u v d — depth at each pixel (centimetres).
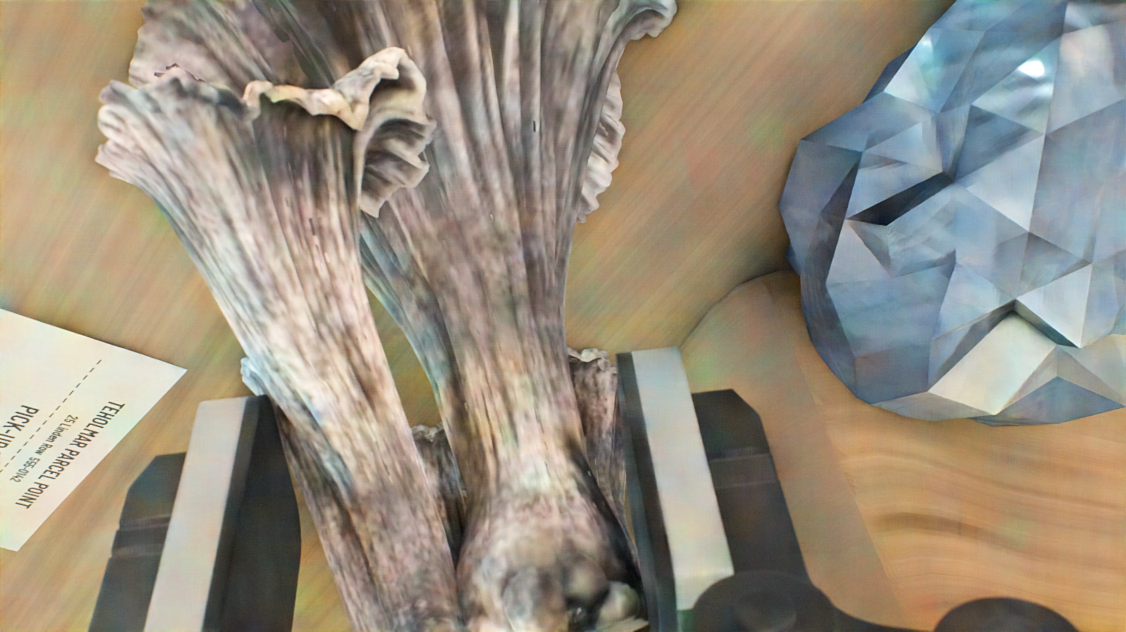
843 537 21.5
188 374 24.1
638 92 21.5
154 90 12.7
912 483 22.2
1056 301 20.6
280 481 15.6
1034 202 19.3
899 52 22.0
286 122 14.2
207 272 14.5
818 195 22.3
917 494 22.0
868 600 20.8
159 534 14.0
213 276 14.4
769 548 13.1
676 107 21.9
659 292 25.1
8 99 19.2
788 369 23.4
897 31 21.7
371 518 14.5
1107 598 23.3
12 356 22.8
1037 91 19.4
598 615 14.2
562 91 18.1
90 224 21.2
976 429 24.6
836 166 22.0
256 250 13.8
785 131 22.8
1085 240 20.1
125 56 19.1
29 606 28.2
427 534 14.5
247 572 13.6
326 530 15.5
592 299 24.9
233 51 18.2
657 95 21.6
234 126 13.7
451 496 18.0
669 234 24.0
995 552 22.2
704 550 12.6
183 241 14.5
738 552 13.1
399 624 13.9
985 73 19.9
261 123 14.0
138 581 13.5
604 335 25.7
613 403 19.4
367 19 17.0
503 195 17.1
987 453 24.4
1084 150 19.6
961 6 20.7
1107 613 23.0
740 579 12.1
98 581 28.1
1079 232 20.0
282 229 14.2
